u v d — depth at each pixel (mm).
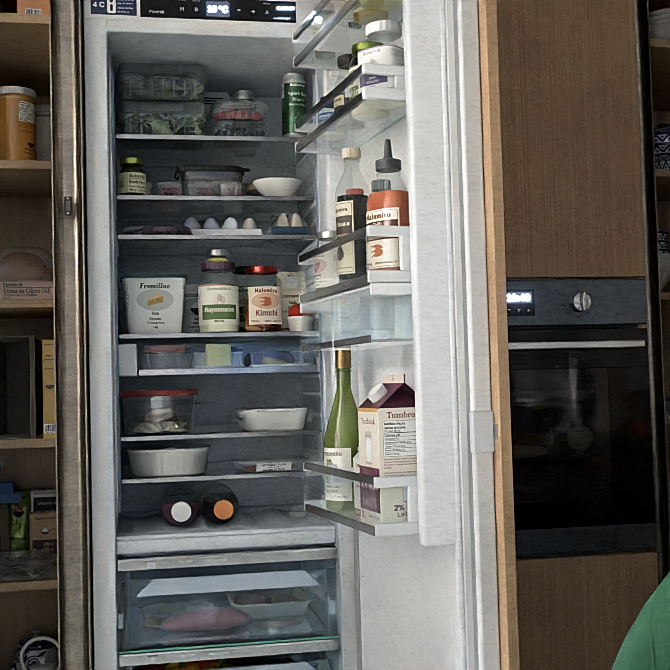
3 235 2553
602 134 2259
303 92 2368
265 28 2194
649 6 2503
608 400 2236
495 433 1573
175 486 2414
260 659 2409
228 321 2293
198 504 2561
